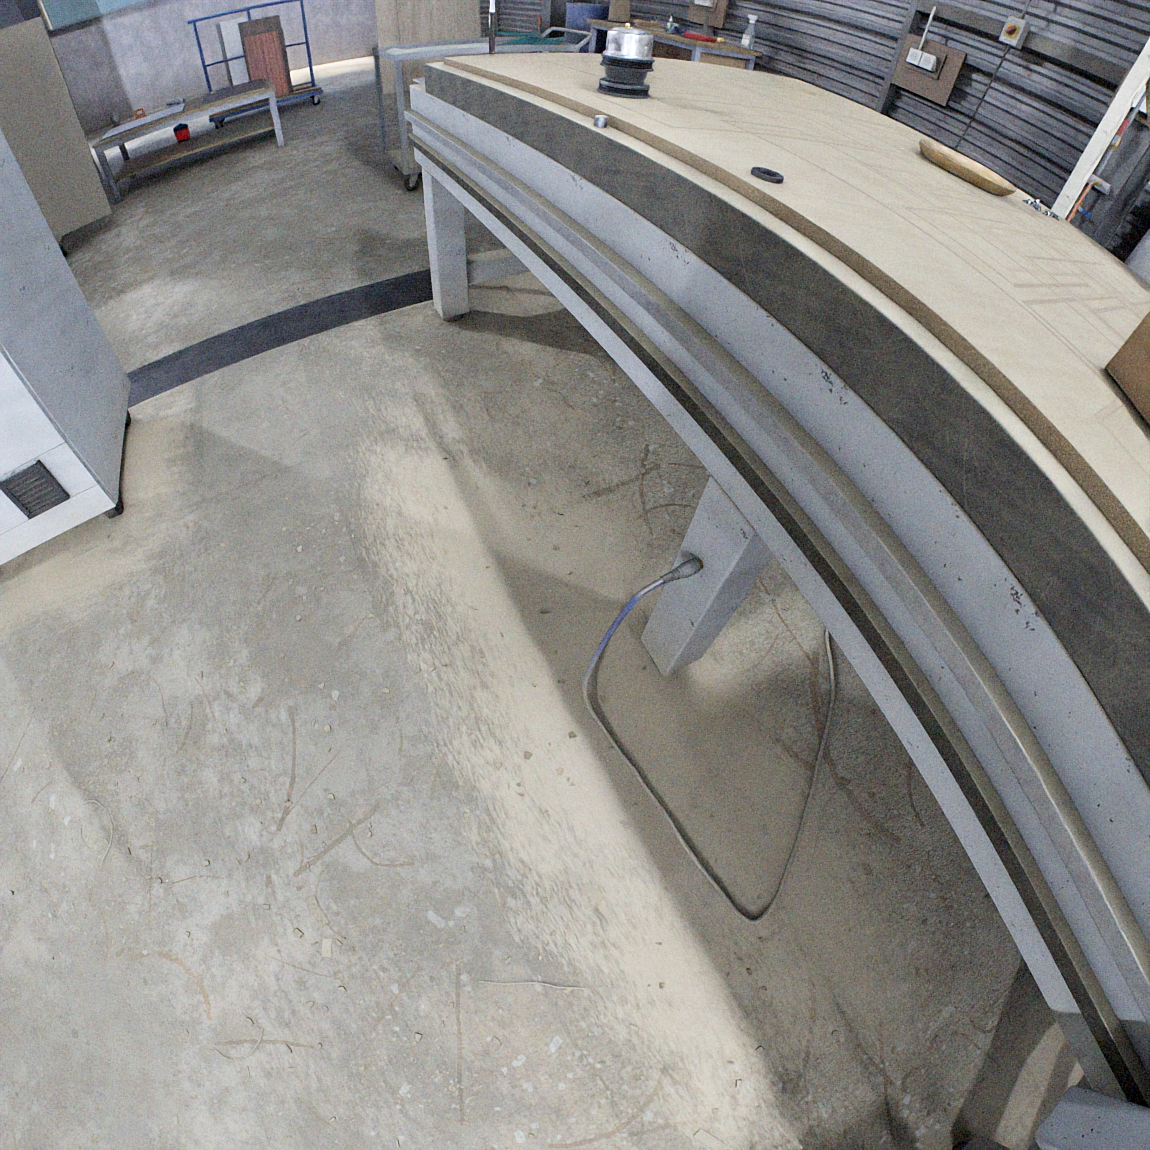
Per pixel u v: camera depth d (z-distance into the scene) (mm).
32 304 817
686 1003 788
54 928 696
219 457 1382
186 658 1066
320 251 2049
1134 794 261
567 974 814
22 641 1023
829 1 2038
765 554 763
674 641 992
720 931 864
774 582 1279
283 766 972
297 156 2935
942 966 798
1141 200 1309
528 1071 708
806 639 1202
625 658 1153
